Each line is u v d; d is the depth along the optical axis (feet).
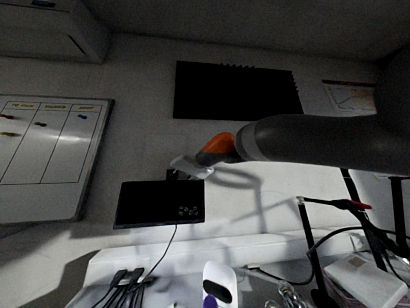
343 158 0.410
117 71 2.079
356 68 2.973
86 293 0.985
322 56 2.966
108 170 1.553
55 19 1.556
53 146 1.515
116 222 1.076
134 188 1.181
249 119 2.021
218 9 2.038
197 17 2.147
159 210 1.145
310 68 2.753
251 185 1.712
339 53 2.906
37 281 1.160
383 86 0.279
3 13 1.487
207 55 2.482
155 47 2.378
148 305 0.897
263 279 1.084
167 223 1.121
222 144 1.113
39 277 1.170
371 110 2.519
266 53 2.739
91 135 1.616
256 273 1.143
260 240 1.346
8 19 1.529
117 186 1.506
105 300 0.934
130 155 1.647
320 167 1.942
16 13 1.494
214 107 1.998
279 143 0.516
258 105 2.152
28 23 1.568
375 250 1.099
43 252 1.231
